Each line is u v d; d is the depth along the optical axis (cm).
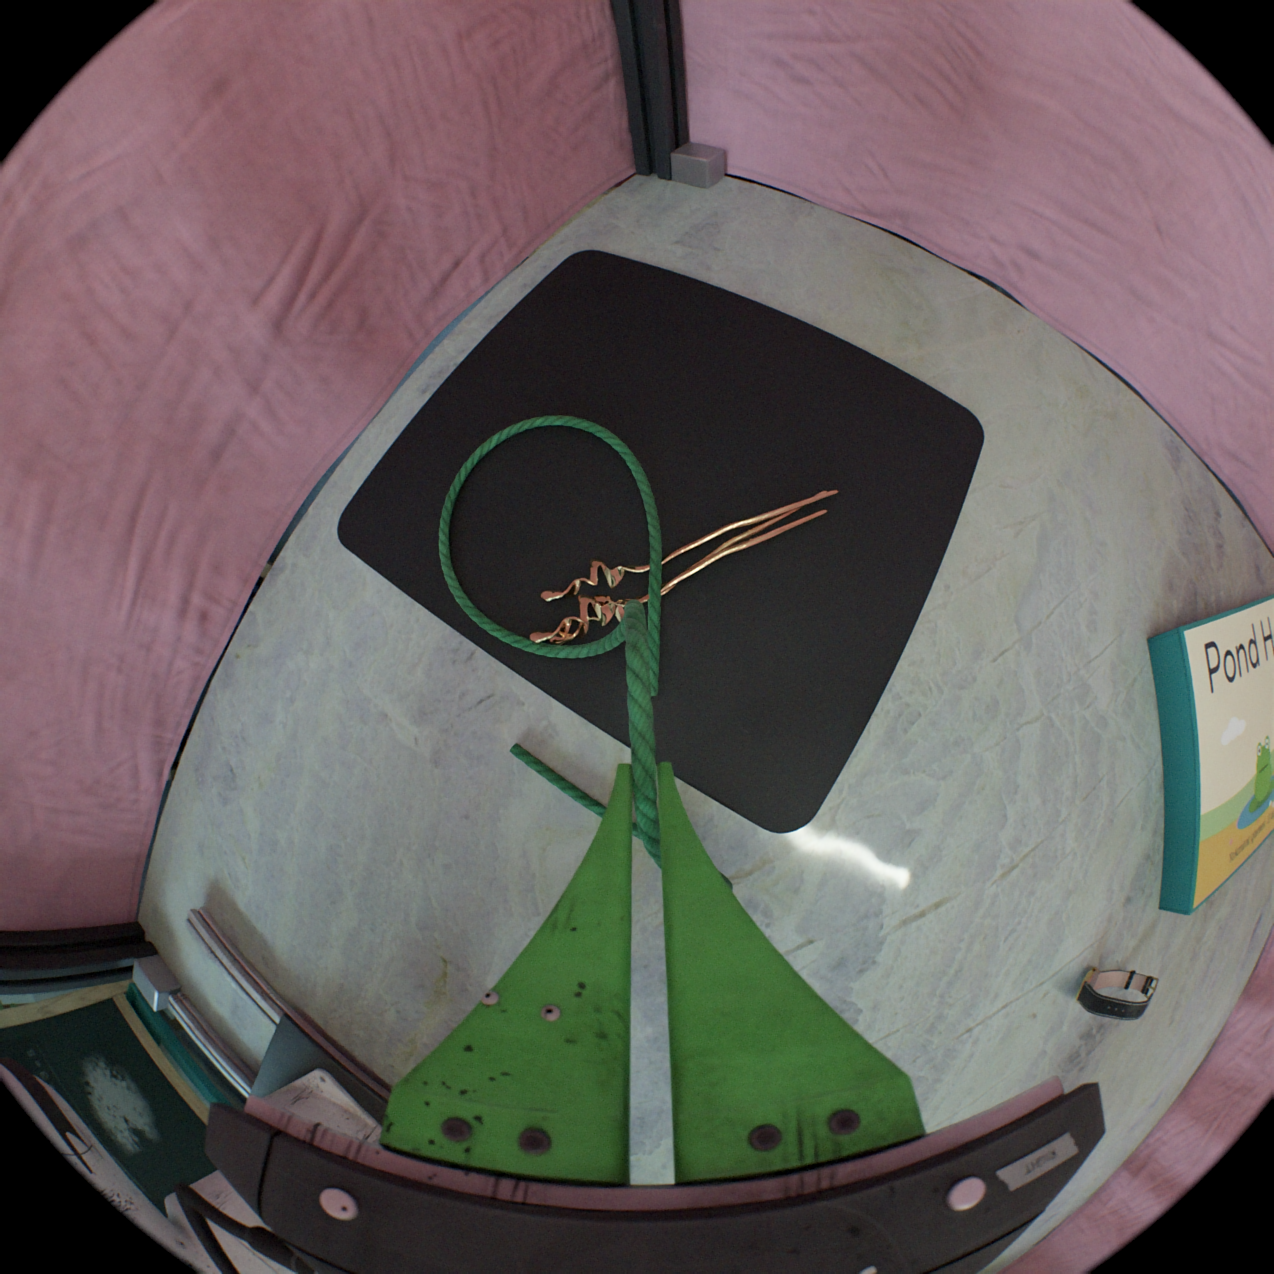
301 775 28.4
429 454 32.5
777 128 31.2
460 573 30.1
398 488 32.1
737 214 37.1
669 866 10.5
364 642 30.1
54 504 13.7
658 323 33.6
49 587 14.9
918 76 18.7
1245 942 15.6
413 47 14.3
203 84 6.3
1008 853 23.8
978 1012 21.3
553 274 35.9
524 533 30.4
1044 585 27.3
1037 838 23.8
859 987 23.0
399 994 24.6
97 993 40.2
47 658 15.8
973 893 23.5
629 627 15.6
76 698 18.8
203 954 25.4
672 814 12.2
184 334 17.4
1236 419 21.0
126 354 14.5
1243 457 22.9
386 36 12.3
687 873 10.3
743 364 32.1
